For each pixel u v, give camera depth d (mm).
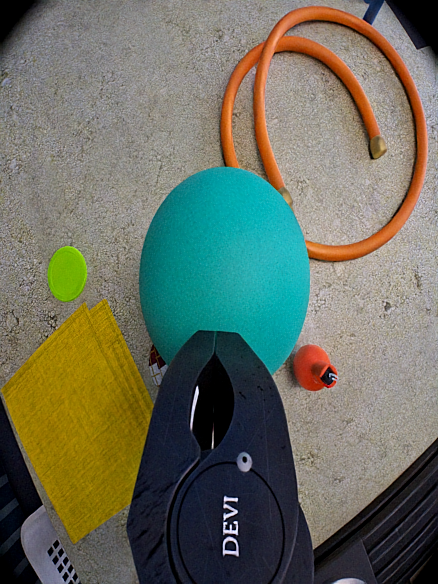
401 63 364
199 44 381
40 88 379
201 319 193
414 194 355
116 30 383
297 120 376
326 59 368
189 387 125
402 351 363
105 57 380
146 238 235
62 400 355
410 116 377
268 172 357
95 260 368
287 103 377
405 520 314
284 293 200
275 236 198
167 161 373
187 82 378
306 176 373
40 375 359
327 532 352
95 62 380
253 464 98
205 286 188
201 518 84
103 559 351
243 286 187
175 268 196
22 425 352
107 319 363
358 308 365
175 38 381
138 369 362
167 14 383
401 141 375
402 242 369
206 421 161
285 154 374
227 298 187
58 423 354
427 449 353
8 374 361
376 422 359
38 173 373
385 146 351
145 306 228
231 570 73
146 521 82
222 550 77
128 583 349
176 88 378
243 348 154
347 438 358
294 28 383
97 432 354
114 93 378
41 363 360
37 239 369
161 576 71
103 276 367
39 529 890
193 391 125
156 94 378
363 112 363
